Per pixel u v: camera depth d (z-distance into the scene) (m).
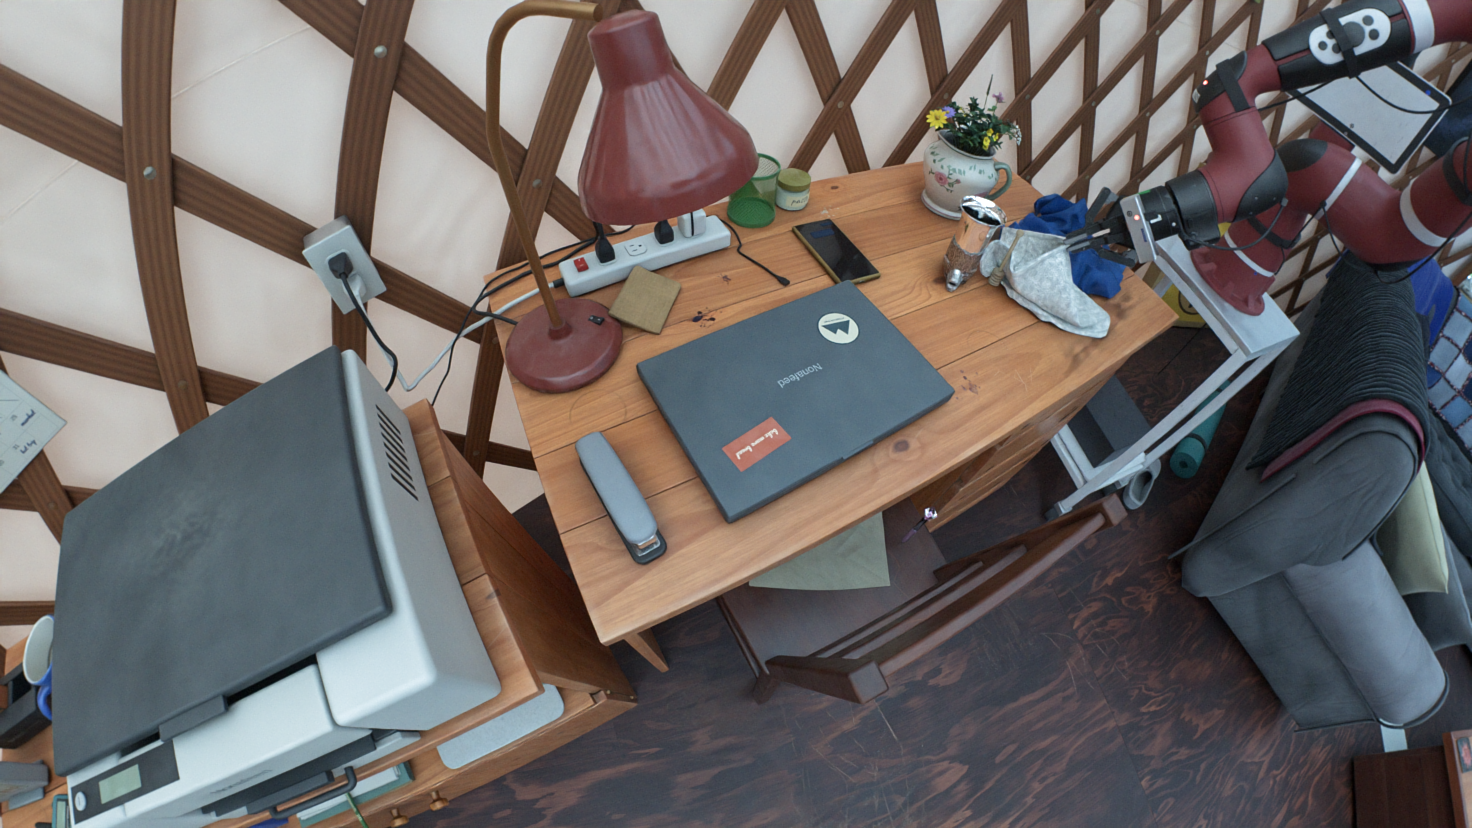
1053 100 1.110
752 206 0.769
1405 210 0.334
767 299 0.711
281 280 0.548
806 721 1.053
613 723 1.038
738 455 0.543
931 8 0.780
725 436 0.556
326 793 0.283
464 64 0.532
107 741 0.178
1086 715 1.022
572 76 0.603
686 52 0.700
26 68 0.169
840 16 0.760
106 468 0.438
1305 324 1.417
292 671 0.290
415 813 0.792
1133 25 0.925
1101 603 1.192
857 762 0.997
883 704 1.072
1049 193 1.425
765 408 0.578
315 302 0.608
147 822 0.182
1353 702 0.663
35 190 0.233
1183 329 1.857
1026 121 1.119
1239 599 0.998
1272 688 0.966
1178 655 1.084
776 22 0.725
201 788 0.195
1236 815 0.785
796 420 0.570
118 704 0.196
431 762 0.608
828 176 1.078
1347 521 0.642
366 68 0.432
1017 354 0.673
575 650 0.698
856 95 0.882
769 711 1.066
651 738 1.023
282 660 0.245
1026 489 1.398
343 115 0.474
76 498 0.391
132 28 0.221
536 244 0.817
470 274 0.774
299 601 0.268
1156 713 0.999
